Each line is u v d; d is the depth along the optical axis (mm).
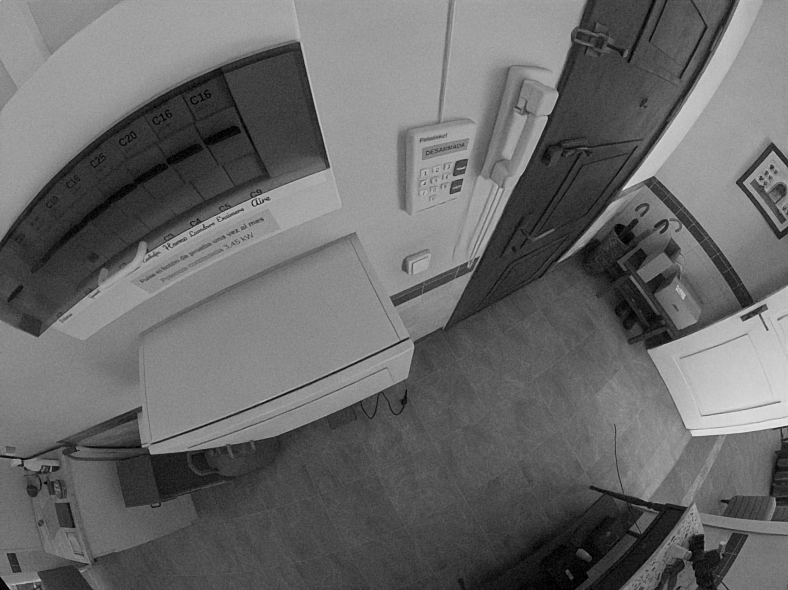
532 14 196
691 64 329
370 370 334
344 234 426
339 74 205
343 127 261
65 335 211
